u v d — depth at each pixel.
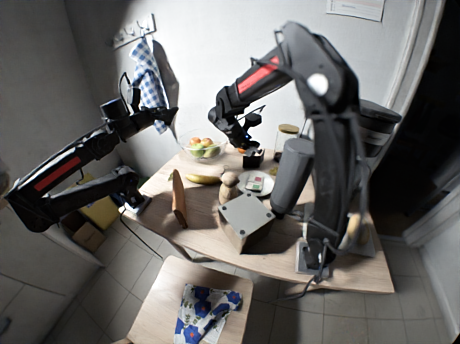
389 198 1.187
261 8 0.369
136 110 0.357
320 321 0.548
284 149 0.265
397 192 1.232
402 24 0.207
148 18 0.476
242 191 0.481
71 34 0.614
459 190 0.391
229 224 0.295
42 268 0.422
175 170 0.456
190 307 0.409
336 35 0.339
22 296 0.286
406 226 0.877
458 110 0.905
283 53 0.154
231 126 0.368
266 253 0.322
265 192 0.472
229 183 0.395
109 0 0.438
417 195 1.127
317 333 0.499
